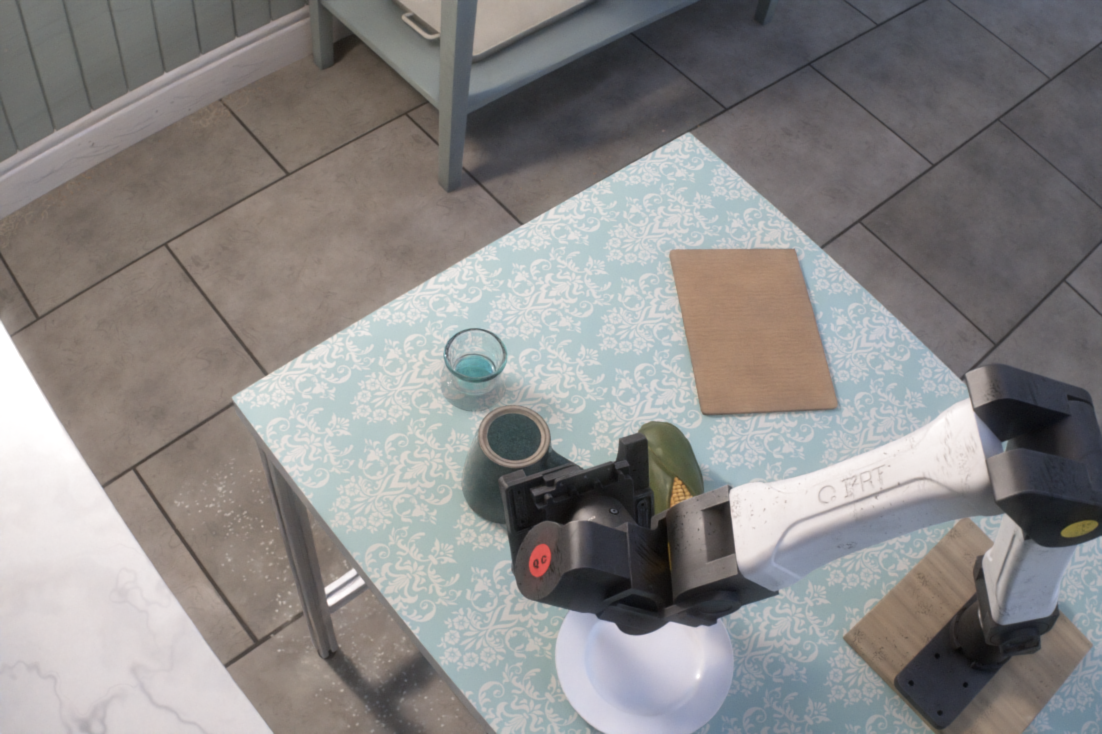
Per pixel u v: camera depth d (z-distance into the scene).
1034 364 2.192
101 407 1.950
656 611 0.791
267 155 2.308
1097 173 2.537
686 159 1.307
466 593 0.997
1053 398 0.657
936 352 2.183
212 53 2.280
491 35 2.239
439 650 0.965
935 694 0.952
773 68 2.597
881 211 2.377
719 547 0.740
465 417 1.094
